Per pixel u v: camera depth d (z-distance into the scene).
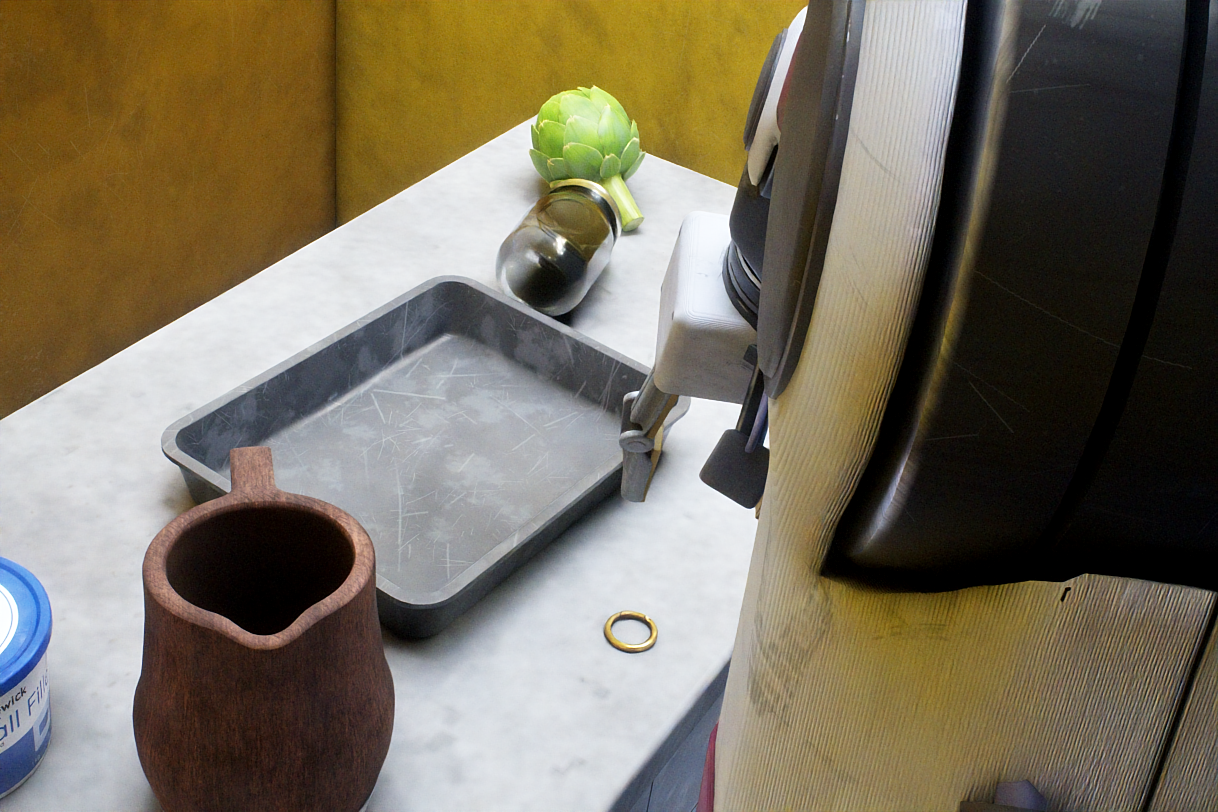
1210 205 0.139
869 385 0.154
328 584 0.769
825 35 0.166
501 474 1.040
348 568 0.740
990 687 0.170
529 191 1.380
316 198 2.729
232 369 1.108
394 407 1.087
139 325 2.448
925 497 0.158
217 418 0.992
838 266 0.158
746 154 2.260
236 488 0.746
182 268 2.484
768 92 0.497
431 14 2.452
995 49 0.140
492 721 0.865
